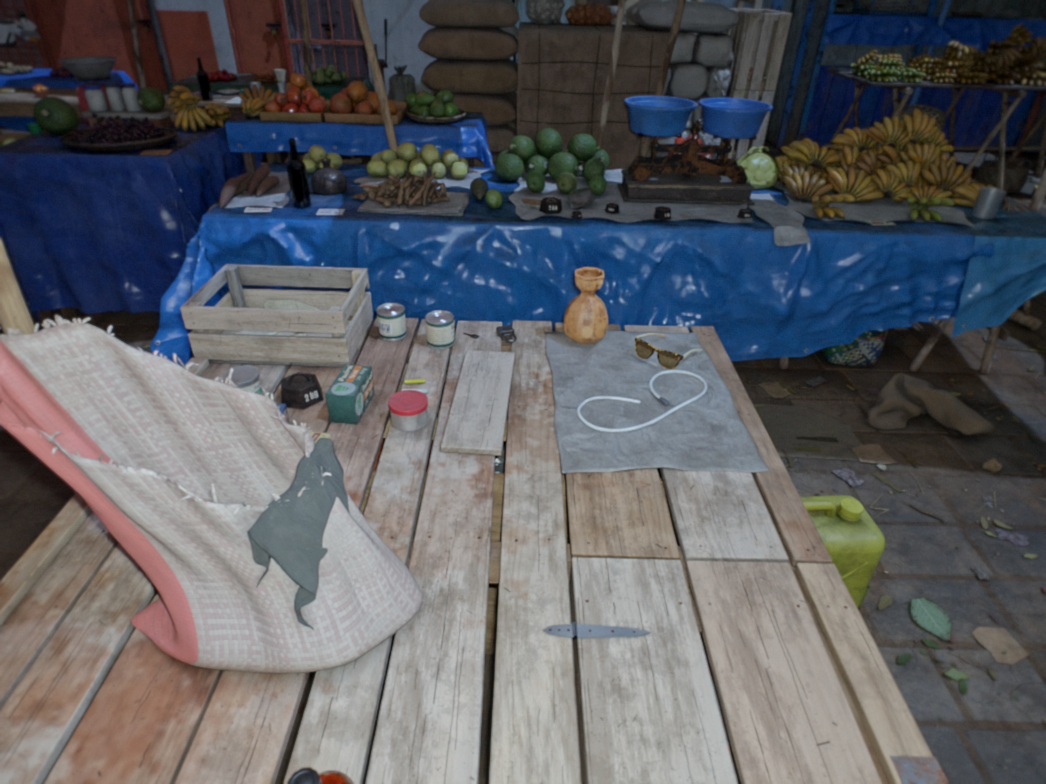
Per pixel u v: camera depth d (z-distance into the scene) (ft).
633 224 9.040
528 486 4.342
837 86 22.837
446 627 3.405
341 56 24.066
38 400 2.774
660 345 6.003
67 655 3.220
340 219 8.976
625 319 9.341
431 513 4.106
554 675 3.190
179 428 3.142
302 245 9.111
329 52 23.964
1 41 15.784
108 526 2.868
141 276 10.487
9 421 2.572
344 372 5.003
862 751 2.913
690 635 3.400
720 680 3.188
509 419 4.976
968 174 10.050
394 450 4.629
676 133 9.429
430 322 5.728
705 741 2.935
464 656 3.265
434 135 11.286
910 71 17.382
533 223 8.991
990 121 23.410
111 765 2.788
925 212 9.422
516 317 9.473
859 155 10.438
